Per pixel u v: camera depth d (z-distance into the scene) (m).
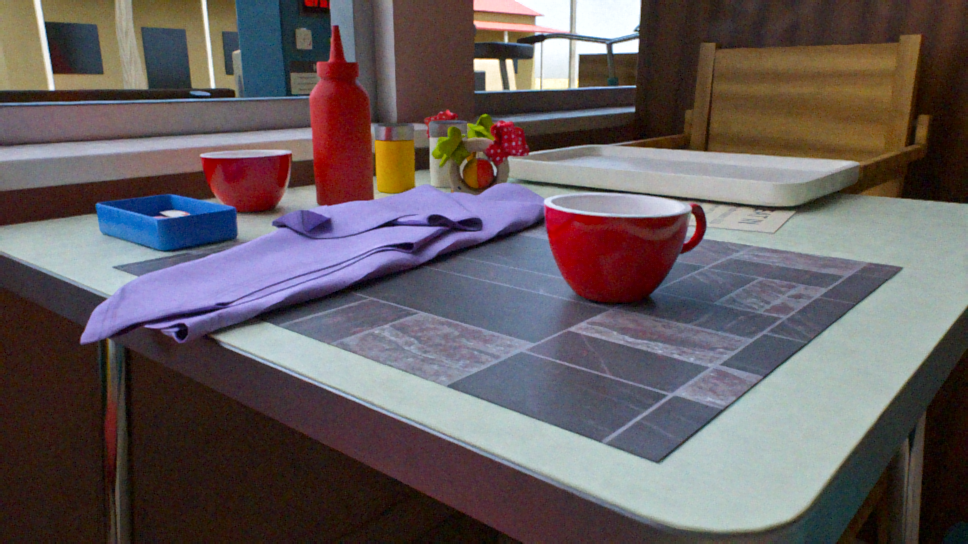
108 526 0.765
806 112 1.261
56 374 0.912
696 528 0.243
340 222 0.661
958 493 1.331
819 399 0.336
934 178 1.256
